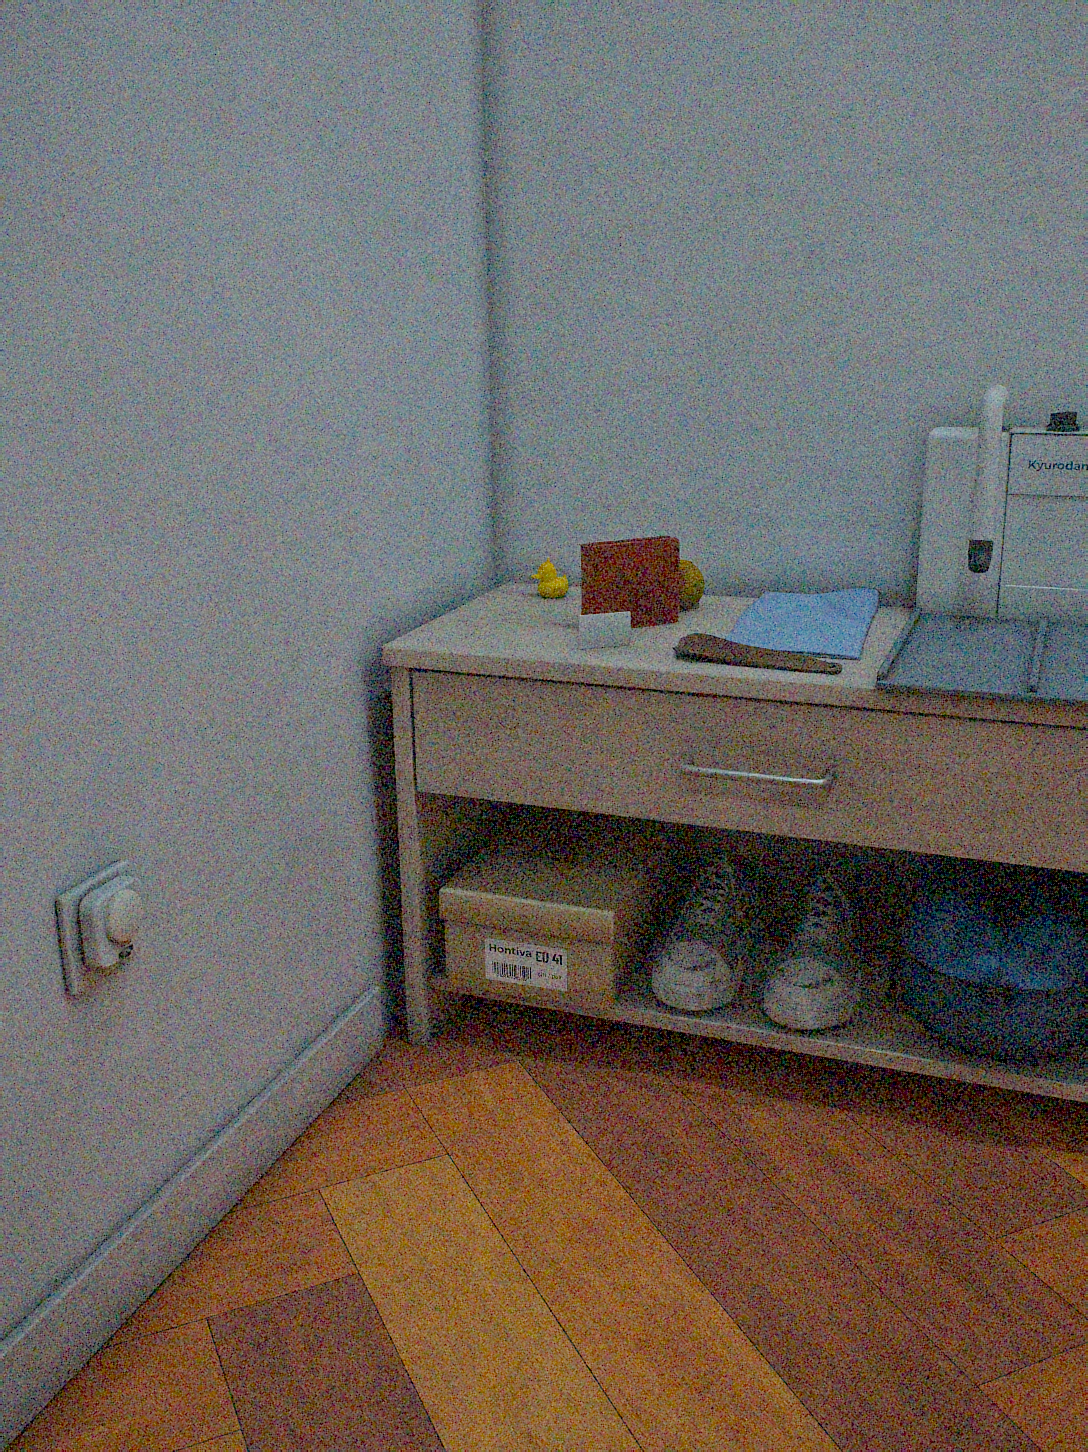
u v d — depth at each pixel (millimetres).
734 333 1603
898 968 1437
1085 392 1489
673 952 1514
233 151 1178
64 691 1042
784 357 1591
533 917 1500
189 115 1118
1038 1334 1144
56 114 977
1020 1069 1382
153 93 1074
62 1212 1095
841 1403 1076
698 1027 1485
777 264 1566
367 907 1544
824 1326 1156
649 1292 1198
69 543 1032
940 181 1483
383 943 1591
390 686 1547
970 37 1436
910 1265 1227
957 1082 1508
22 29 940
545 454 1726
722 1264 1231
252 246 1218
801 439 1610
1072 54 1408
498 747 1453
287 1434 1054
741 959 1627
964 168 1471
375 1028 1564
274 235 1249
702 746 1371
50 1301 1080
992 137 1454
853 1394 1084
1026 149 1446
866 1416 1063
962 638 1420
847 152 1508
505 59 1610
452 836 1614
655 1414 1068
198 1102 1262
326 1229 1285
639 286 1627
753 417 1622
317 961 1448
